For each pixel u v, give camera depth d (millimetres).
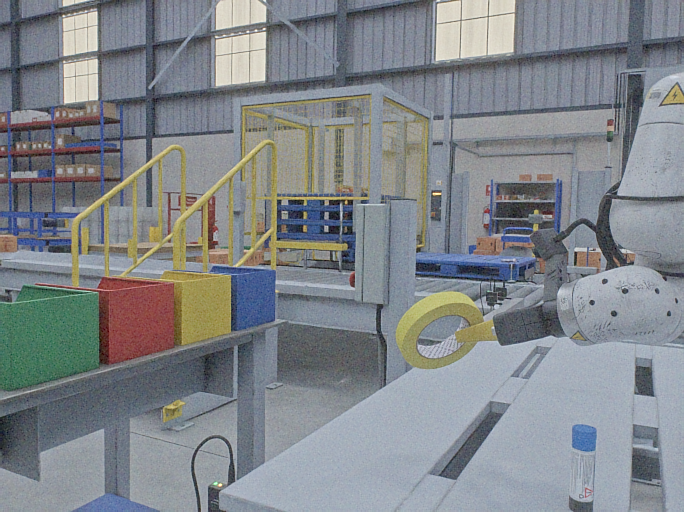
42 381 848
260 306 1331
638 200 594
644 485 2408
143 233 11165
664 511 658
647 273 594
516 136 11061
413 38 12408
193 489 2298
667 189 588
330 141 13244
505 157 11431
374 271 1337
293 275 4937
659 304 581
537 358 2079
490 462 764
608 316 604
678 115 593
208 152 14926
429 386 1107
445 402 1012
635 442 2541
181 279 1293
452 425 899
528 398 1044
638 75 10280
